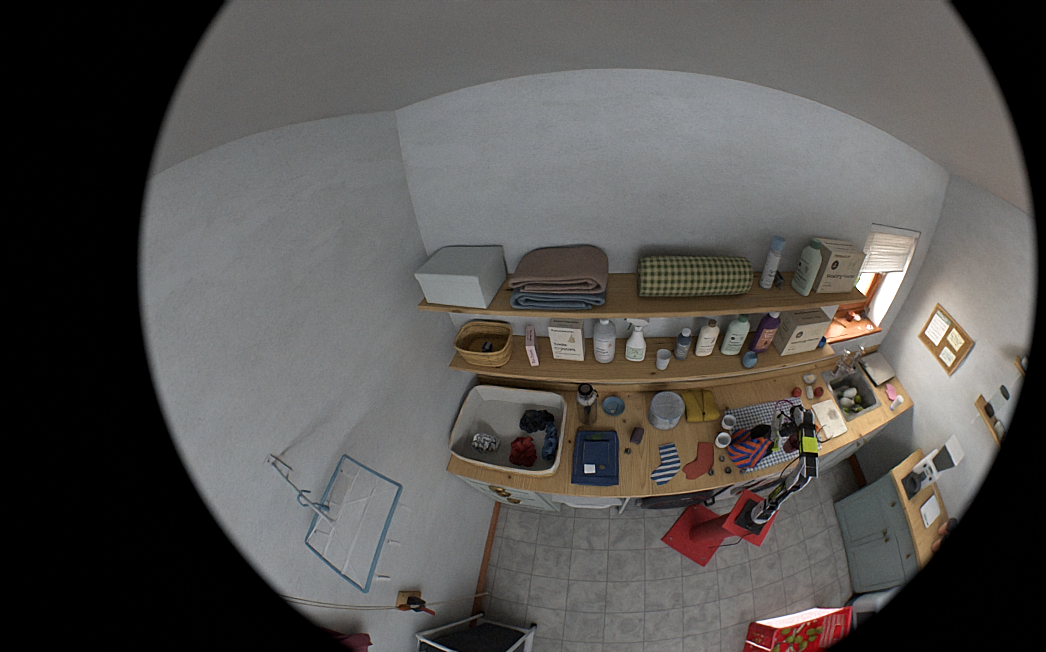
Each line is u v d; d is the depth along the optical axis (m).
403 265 0.861
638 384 1.344
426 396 0.923
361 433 0.528
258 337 0.261
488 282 0.849
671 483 0.884
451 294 0.827
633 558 1.007
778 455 0.870
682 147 0.753
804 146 0.682
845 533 0.585
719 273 0.769
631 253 0.959
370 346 0.658
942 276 0.629
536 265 0.838
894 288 0.967
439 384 1.035
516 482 0.916
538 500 1.066
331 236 0.517
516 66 0.542
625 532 1.191
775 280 0.867
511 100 0.706
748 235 0.884
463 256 0.889
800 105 0.609
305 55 0.126
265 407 0.231
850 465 1.091
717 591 0.657
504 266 0.977
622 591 0.789
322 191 0.466
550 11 0.256
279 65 0.104
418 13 0.176
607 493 0.874
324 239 0.491
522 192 0.865
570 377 0.993
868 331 1.099
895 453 0.689
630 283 0.937
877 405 0.850
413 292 0.919
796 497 1.091
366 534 0.348
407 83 0.447
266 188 0.281
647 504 1.044
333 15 0.096
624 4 0.240
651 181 0.820
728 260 0.791
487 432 1.137
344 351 0.543
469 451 1.028
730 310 0.772
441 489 0.841
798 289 0.804
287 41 0.080
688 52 0.433
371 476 0.498
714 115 0.686
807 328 0.866
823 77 0.337
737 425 1.083
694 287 0.781
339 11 0.096
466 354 1.004
